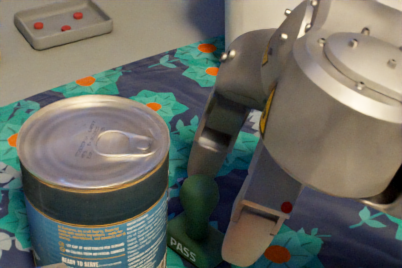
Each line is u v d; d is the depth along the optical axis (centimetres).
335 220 51.3
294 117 24.5
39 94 62.5
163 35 72.8
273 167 35.0
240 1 57.6
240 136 59.0
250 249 37.5
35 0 78.2
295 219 51.2
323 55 24.6
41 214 38.2
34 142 39.0
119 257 39.4
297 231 50.2
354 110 23.0
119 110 42.0
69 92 63.0
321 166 24.4
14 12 75.6
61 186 35.9
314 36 25.6
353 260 48.1
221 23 75.7
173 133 58.9
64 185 35.8
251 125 60.4
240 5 57.9
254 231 36.7
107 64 67.5
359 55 23.9
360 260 48.1
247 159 56.6
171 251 47.9
